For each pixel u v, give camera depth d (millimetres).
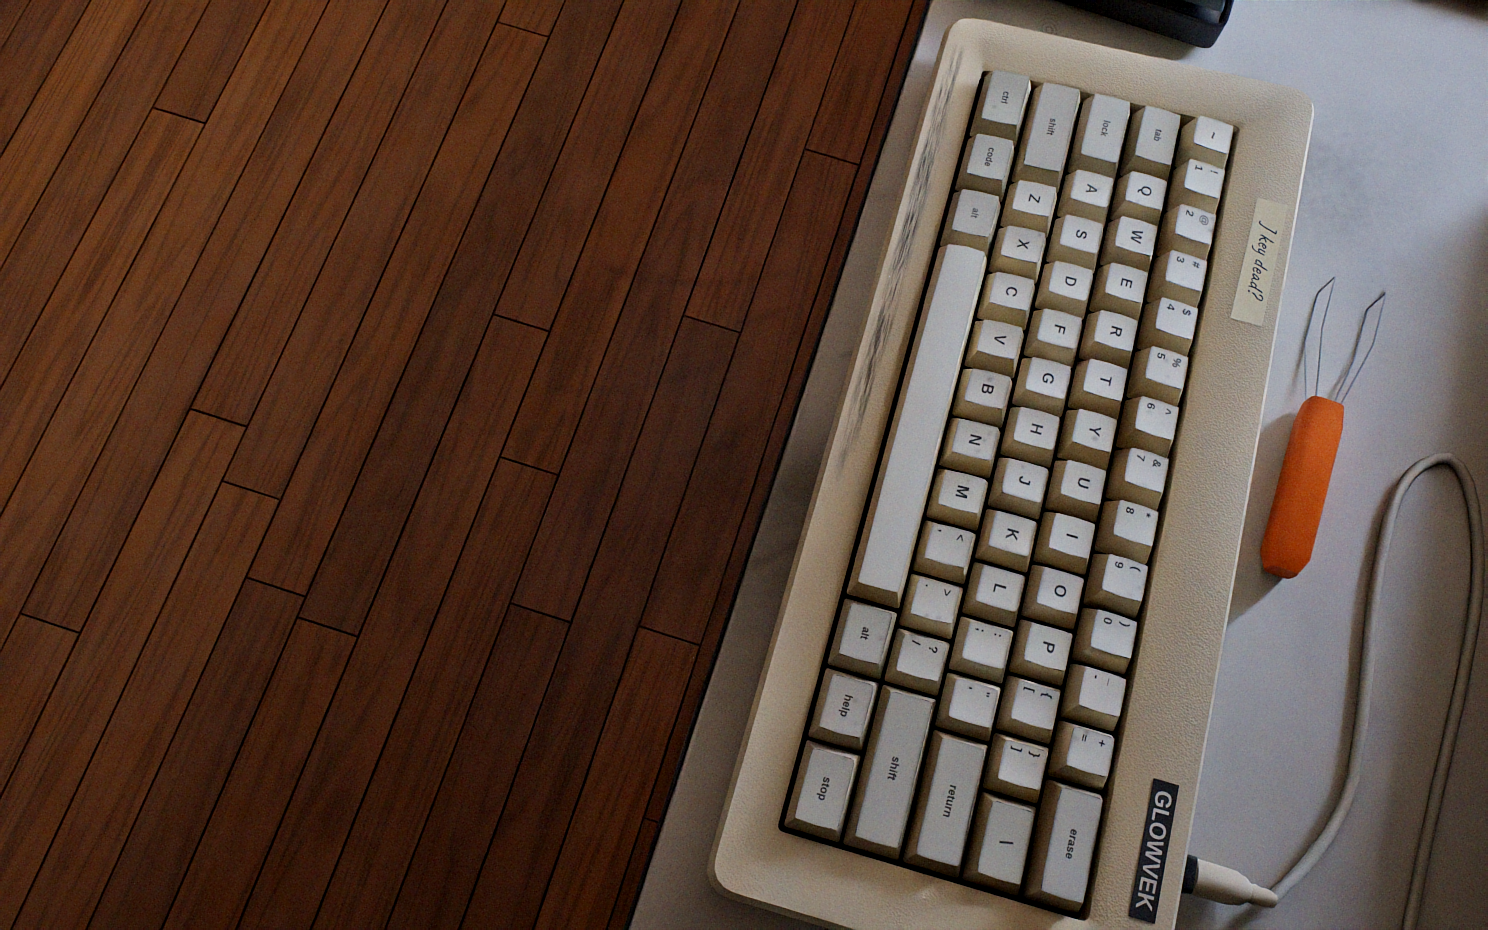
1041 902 397
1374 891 426
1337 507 467
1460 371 485
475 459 1236
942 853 392
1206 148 469
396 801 1136
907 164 481
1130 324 449
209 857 1117
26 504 1210
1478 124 520
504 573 1202
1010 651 429
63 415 1239
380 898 1110
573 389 1261
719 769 432
